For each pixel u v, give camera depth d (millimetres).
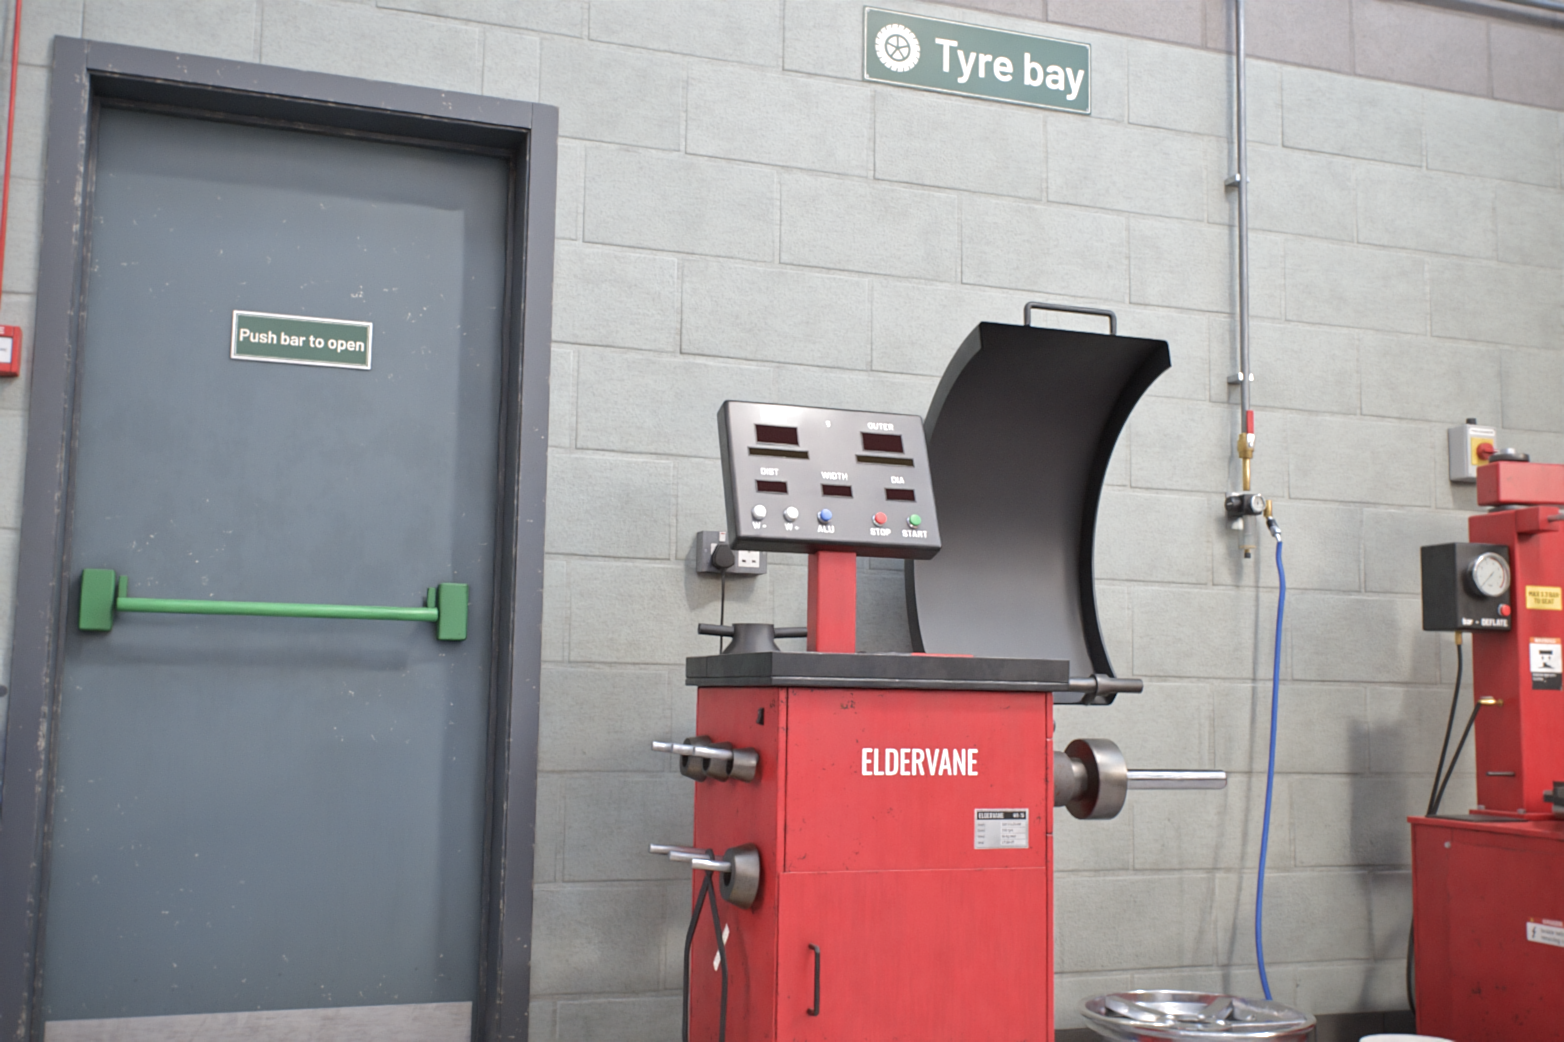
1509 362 4299
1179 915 3801
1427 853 3624
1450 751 4109
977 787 2704
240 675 3298
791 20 3691
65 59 3146
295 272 3414
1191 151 4025
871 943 2609
